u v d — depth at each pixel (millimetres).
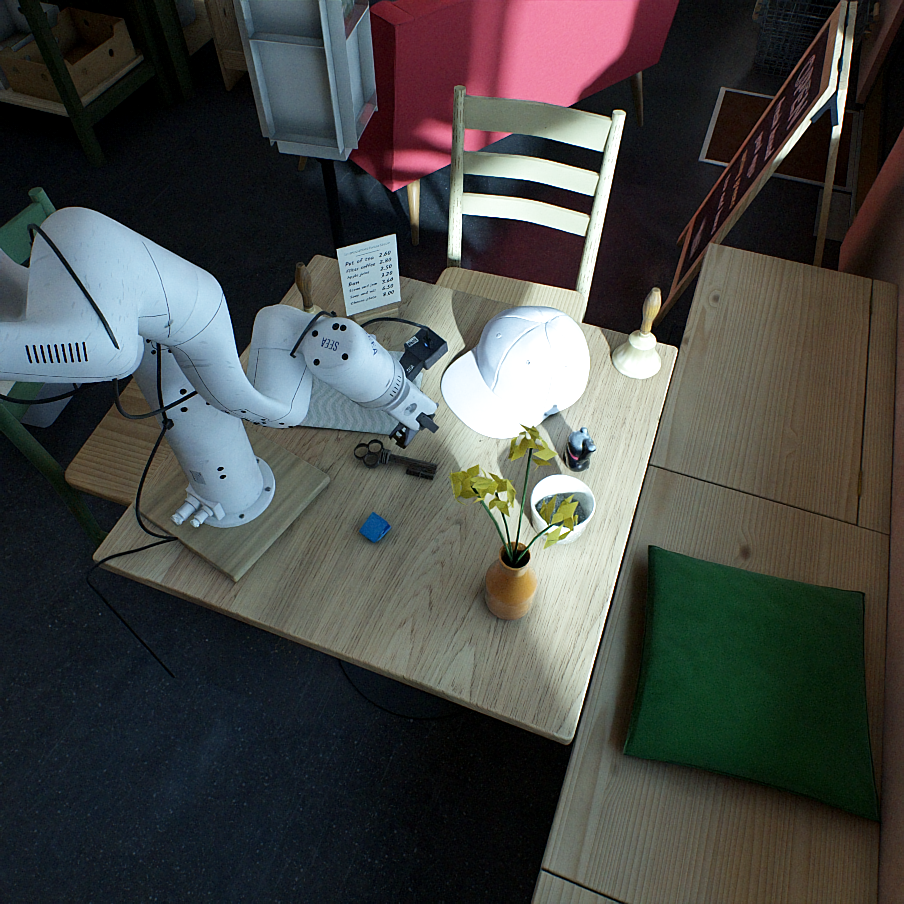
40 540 1894
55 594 1806
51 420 2104
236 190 2766
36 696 1661
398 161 2303
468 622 982
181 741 1603
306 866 1463
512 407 1181
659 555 1309
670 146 2932
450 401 1200
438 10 1976
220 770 1569
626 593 1320
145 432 1533
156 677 1686
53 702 1653
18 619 1768
